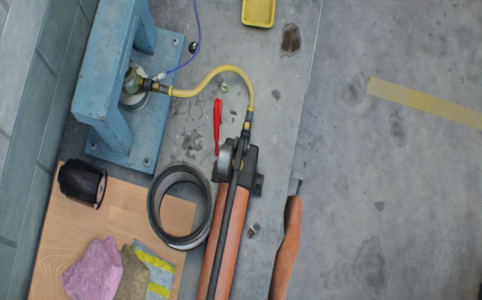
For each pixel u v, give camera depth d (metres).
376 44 2.747
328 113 2.686
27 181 1.585
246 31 1.845
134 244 1.713
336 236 2.582
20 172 1.527
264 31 1.845
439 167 2.634
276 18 1.852
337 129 2.672
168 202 1.747
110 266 1.624
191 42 1.821
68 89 1.777
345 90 2.706
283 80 1.814
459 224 2.583
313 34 1.841
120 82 1.452
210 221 1.604
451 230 2.579
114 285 1.621
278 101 1.802
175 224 1.734
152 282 1.671
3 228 1.473
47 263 1.715
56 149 1.769
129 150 1.733
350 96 2.700
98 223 1.737
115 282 1.621
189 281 1.704
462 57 2.733
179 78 1.819
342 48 2.744
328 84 2.712
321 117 2.683
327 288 2.540
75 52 1.775
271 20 1.828
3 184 1.431
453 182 2.620
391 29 2.761
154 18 1.857
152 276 1.674
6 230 1.494
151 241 1.726
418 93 2.700
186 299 1.694
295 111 1.795
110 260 1.643
